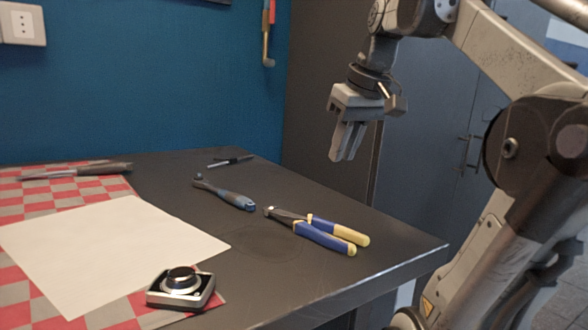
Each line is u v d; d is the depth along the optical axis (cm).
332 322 115.7
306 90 112.2
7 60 77.8
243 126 117.3
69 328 34.6
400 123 93.7
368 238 54.4
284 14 115.0
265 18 107.2
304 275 46.5
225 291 42.2
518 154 15.7
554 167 12.1
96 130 91.9
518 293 19.4
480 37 26.2
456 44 29.1
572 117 11.8
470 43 27.3
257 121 119.9
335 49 99.9
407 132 96.6
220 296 40.9
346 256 52.0
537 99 14.7
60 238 50.6
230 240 54.1
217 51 105.2
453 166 116.6
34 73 81.2
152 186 73.8
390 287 50.9
